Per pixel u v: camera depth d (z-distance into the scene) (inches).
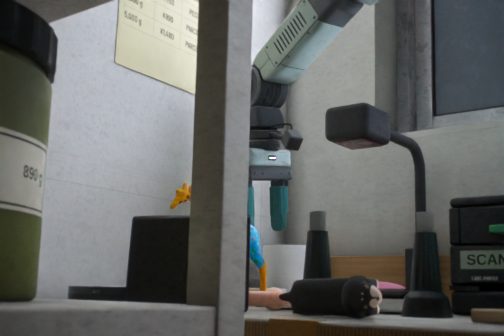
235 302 21.14
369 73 49.88
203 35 22.56
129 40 40.48
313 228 28.77
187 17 44.98
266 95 41.87
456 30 52.12
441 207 45.00
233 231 21.34
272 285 45.22
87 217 36.92
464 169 44.45
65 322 16.00
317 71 52.73
